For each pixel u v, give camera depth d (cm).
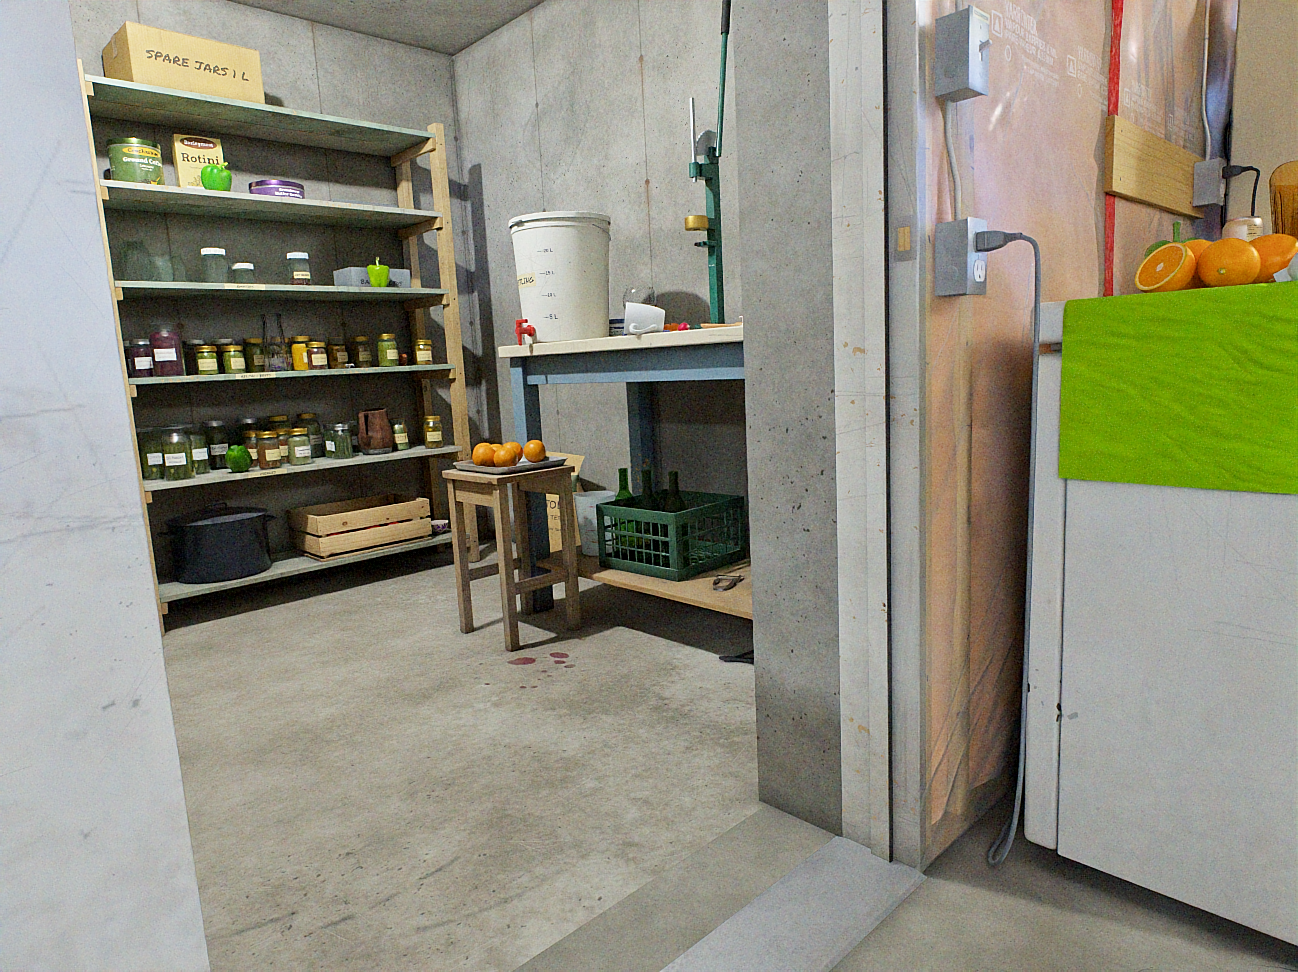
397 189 347.1
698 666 215.9
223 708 204.5
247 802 158.2
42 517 41.6
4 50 39.4
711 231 249.6
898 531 120.5
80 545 43.0
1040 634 120.6
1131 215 171.6
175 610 296.2
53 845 42.8
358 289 302.7
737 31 129.1
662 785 156.4
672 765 163.9
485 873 131.9
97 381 43.1
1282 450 96.0
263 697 210.3
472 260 373.6
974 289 113.2
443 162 322.4
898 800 127.1
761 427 136.7
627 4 281.7
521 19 324.2
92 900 44.3
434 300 334.1
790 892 122.6
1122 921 113.6
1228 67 221.1
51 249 41.3
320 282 329.1
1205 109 202.8
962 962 107.6
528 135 331.2
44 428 41.5
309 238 324.9
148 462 272.2
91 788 44.0
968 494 128.3
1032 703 122.9
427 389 357.1
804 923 115.8
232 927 122.1
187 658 243.4
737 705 190.5
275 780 166.3
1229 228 155.5
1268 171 190.9
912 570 119.7
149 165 264.8
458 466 244.5
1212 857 108.1
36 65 40.4
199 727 194.0
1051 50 137.7
